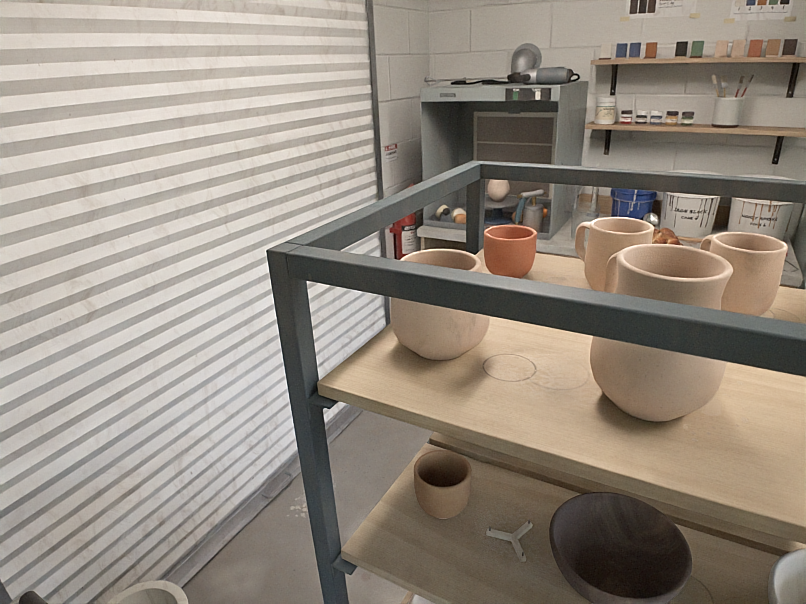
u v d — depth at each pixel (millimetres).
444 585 592
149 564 1622
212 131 1555
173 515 1690
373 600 1671
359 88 2167
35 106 1120
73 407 1328
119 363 1421
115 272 1365
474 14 2526
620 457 415
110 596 1512
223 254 1677
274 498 2100
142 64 1326
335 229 532
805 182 643
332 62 1973
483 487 729
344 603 694
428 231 2442
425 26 2628
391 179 2603
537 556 621
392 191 2632
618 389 437
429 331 526
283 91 1790
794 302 654
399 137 2599
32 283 1182
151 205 1432
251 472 1987
